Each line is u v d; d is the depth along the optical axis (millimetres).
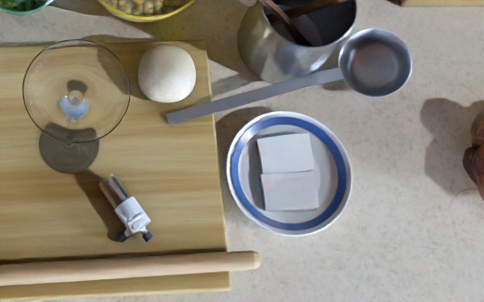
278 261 1135
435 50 1232
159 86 1145
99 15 1239
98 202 1135
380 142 1188
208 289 1103
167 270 1090
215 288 1104
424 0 1229
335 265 1135
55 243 1117
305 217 1142
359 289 1126
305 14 1240
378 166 1178
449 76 1220
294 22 1237
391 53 1208
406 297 1124
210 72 1215
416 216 1157
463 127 1197
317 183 1162
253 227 1148
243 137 1166
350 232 1149
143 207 1134
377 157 1182
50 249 1114
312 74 1175
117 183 1119
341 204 1141
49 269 1085
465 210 1161
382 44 1211
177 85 1145
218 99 1171
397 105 1205
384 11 1250
